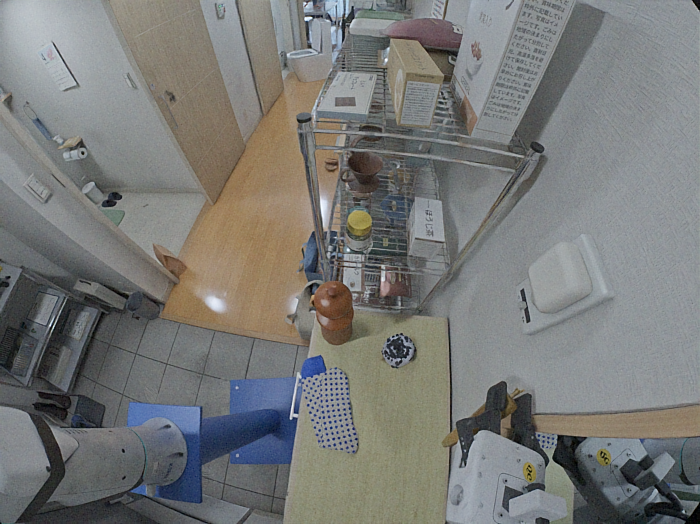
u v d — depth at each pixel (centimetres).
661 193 13.3
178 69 134.0
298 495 42.3
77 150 164.4
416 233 55.4
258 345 150.2
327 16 581.6
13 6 57.0
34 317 108.7
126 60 110.9
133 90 129.8
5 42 74.0
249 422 86.6
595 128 20.4
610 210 19.2
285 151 250.5
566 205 26.1
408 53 29.0
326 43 305.7
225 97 197.9
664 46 9.9
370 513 40.3
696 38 6.7
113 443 28.9
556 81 25.8
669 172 12.3
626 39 13.6
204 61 157.4
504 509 15.5
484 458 19.3
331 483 43.8
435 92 26.8
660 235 13.5
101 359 139.1
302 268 178.7
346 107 31.9
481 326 46.5
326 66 336.5
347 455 46.9
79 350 130.0
